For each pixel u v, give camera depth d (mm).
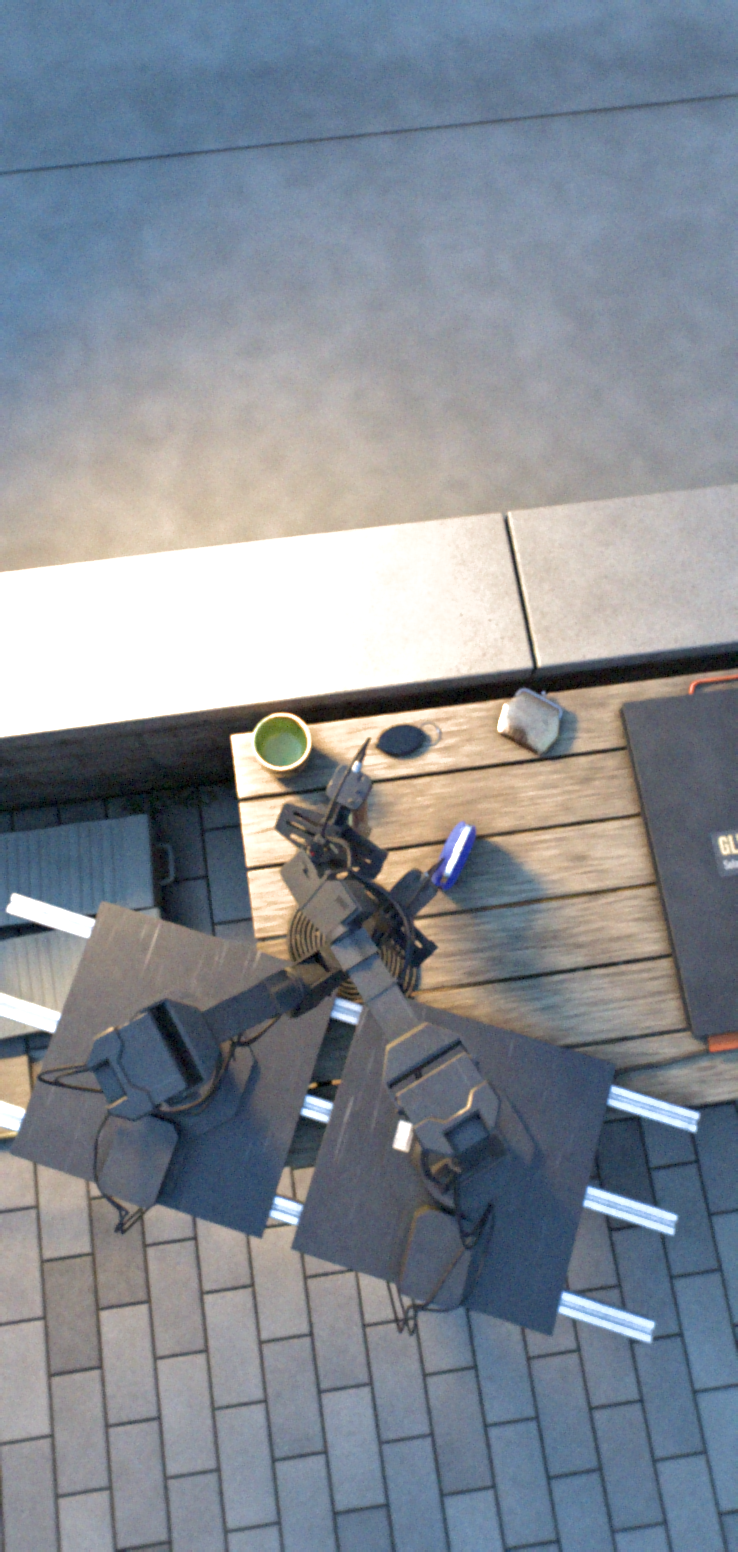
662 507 1785
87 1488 1892
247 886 2171
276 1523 1888
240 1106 1493
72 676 1695
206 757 2025
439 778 1655
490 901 1607
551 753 1668
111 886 2059
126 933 1552
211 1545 1873
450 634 1721
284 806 1351
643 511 1782
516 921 1600
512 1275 1441
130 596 1731
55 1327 1957
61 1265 1984
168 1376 1940
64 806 2208
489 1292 1435
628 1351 1959
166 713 1682
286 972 1239
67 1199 2014
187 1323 1962
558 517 1777
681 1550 1881
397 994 1157
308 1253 1445
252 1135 1483
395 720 1678
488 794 1649
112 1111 1064
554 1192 1469
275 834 1629
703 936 1578
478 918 1601
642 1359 1956
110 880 2064
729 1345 1965
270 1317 1966
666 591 1746
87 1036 1514
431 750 1666
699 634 1727
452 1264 1378
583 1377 1954
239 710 1707
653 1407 1936
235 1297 1974
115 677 1696
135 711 1682
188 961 1543
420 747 1667
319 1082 1540
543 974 1945
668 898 1592
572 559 1758
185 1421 1922
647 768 1643
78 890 2056
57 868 2083
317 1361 1951
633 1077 1544
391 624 1725
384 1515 1888
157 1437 1913
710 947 1574
